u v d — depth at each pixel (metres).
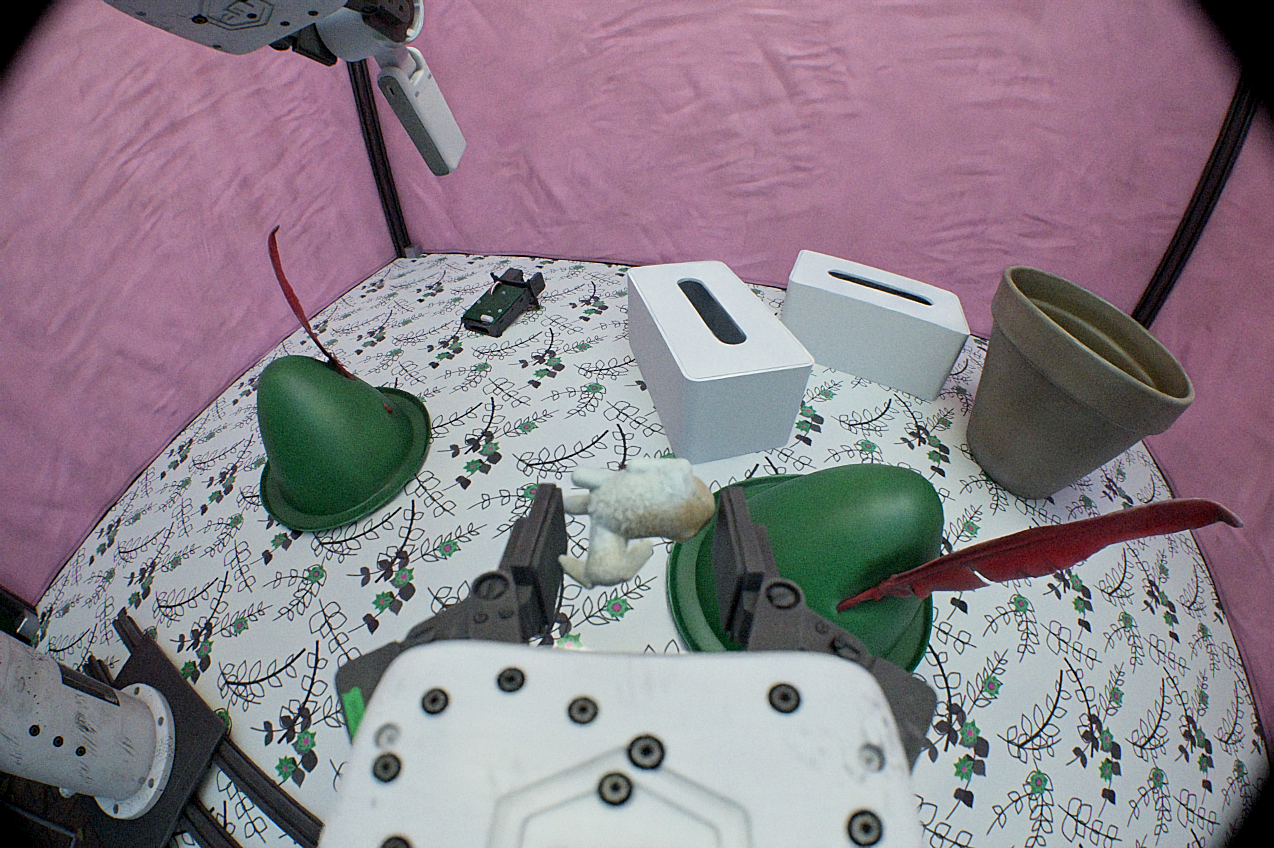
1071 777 0.194
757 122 0.553
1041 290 0.383
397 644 0.097
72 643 0.257
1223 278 0.277
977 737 0.240
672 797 0.052
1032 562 0.190
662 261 0.784
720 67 0.507
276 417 0.371
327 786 0.230
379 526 0.402
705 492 0.133
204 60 0.348
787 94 0.508
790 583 0.106
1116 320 0.327
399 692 0.066
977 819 0.196
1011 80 0.358
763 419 0.426
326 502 0.398
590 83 0.581
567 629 0.333
